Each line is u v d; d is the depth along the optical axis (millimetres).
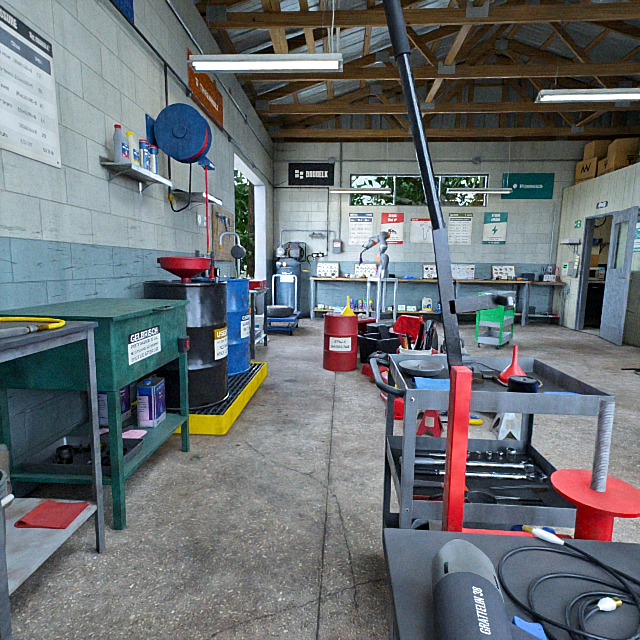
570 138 8145
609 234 8191
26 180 1927
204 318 2706
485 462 1396
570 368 4626
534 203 8195
